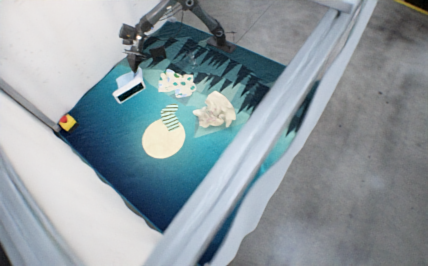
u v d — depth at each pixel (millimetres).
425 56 2277
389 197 1658
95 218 472
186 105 1185
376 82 2169
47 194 377
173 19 1507
